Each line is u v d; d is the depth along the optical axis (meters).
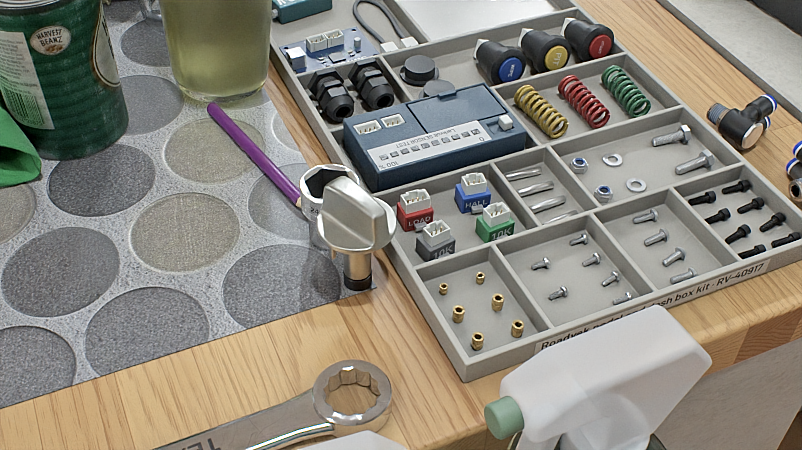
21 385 0.463
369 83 0.611
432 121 0.575
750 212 0.555
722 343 0.500
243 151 0.593
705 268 0.522
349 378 0.462
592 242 0.536
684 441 0.653
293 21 0.697
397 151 0.554
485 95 0.595
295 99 0.630
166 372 0.471
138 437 0.444
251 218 0.550
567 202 0.560
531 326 0.491
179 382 0.466
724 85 0.651
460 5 0.712
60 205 0.556
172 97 0.633
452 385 0.467
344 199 0.468
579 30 0.657
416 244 0.524
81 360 0.475
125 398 0.459
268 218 0.550
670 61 0.671
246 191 0.567
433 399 0.461
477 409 0.457
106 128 0.585
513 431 0.315
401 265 0.510
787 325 0.519
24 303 0.501
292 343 0.485
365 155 0.553
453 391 0.465
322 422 0.439
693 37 0.694
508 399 0.318
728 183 0.573
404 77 0.644
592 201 0.543
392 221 0.483
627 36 0.694
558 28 0.695
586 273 0.519
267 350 0.481
